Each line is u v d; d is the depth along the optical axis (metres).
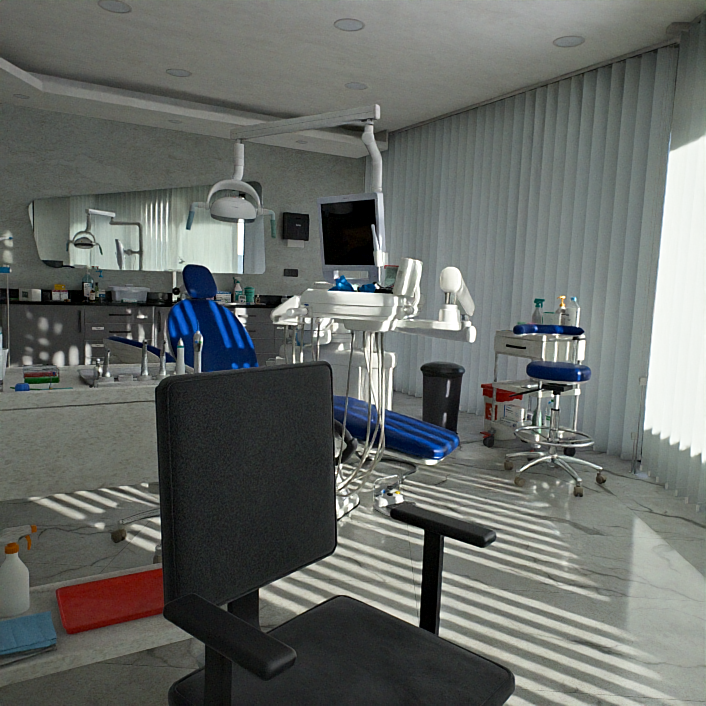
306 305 2.286
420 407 5.931
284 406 1.263
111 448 1.512
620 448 4.385
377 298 2.199
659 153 4.075
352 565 2.580
